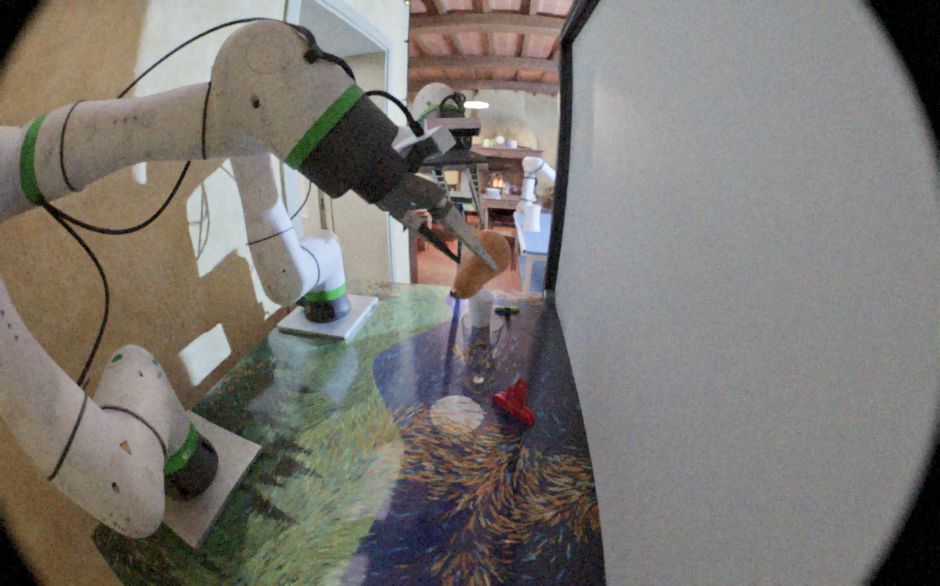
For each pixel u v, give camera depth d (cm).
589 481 42.8
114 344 36.0
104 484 10.8
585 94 63.0
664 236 31.3
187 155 24.6
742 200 16.7
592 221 63.0
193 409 50.7
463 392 64.6
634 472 30.4
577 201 76.9
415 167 31.5
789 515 6.5
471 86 491.1
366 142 23.8
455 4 204.7
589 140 63.3
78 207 24.1
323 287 82.9
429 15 217.9
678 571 14.5
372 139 24.1
